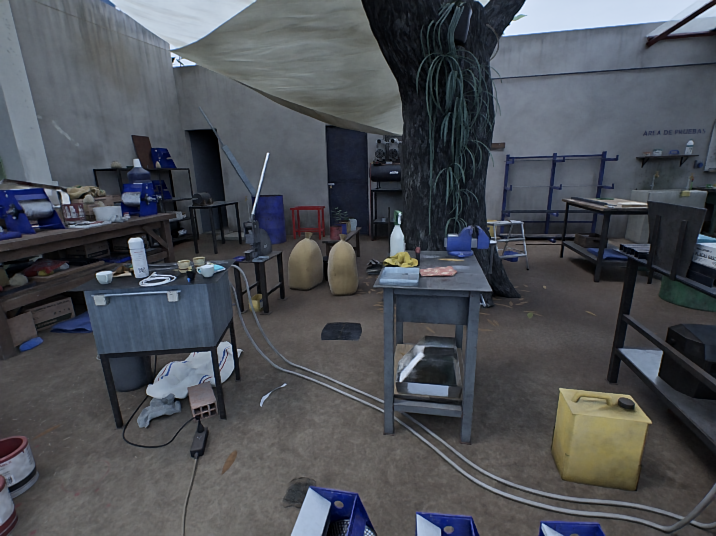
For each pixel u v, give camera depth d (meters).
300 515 1.009
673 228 1.565
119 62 5.957
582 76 5.905
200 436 1.774
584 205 4.291
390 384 1.736
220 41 3.907
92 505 1.463
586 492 1.464
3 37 4.132
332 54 3.978
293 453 1.707
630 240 6.170
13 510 1.384
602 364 2.395
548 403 2.017
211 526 1.363
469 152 2.990
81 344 2.879
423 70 2.788
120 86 5.989
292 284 4.060
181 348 1.826
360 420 1.920
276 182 7.394
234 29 3.833
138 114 6.371
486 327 2.994
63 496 1.508
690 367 1.526
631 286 2.018
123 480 1.580
